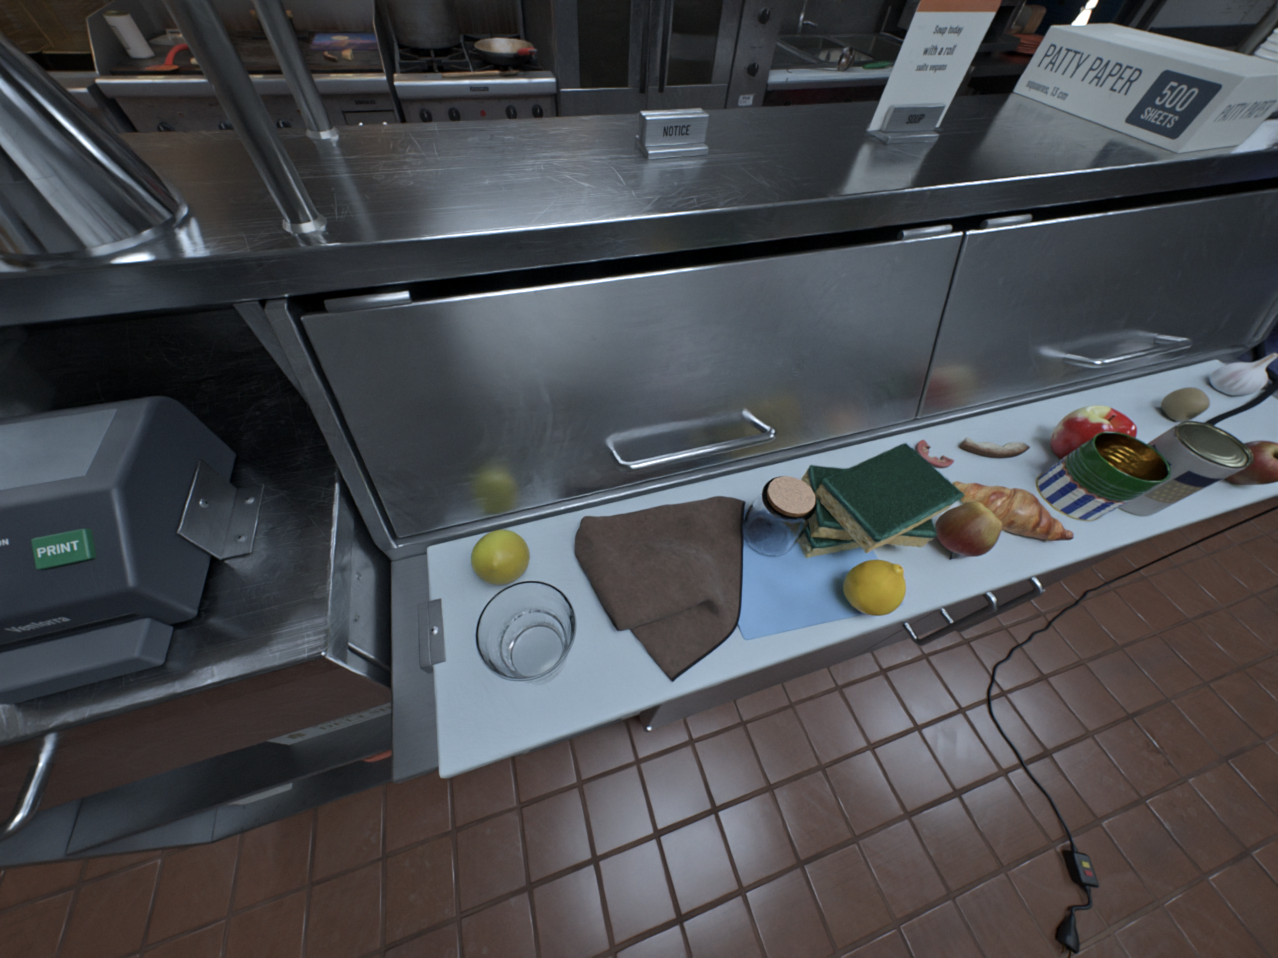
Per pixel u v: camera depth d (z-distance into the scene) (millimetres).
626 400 520
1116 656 1453
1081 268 629
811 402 601
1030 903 1090
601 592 481
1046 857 1143
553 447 521
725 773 1213
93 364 539
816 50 2365
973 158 550
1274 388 755
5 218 314
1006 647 1451
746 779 1207
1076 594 1573
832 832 1150
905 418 666
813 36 2553
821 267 514
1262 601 1594
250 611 378
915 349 610
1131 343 735
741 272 489
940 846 1144
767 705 1316
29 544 310
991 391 692
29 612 307
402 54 1878
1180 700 1384
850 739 1275
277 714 445
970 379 667
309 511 436
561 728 425
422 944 1001
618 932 1026
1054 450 651
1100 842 1167
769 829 1147
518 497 538
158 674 347
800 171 504
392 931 1011
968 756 1266
